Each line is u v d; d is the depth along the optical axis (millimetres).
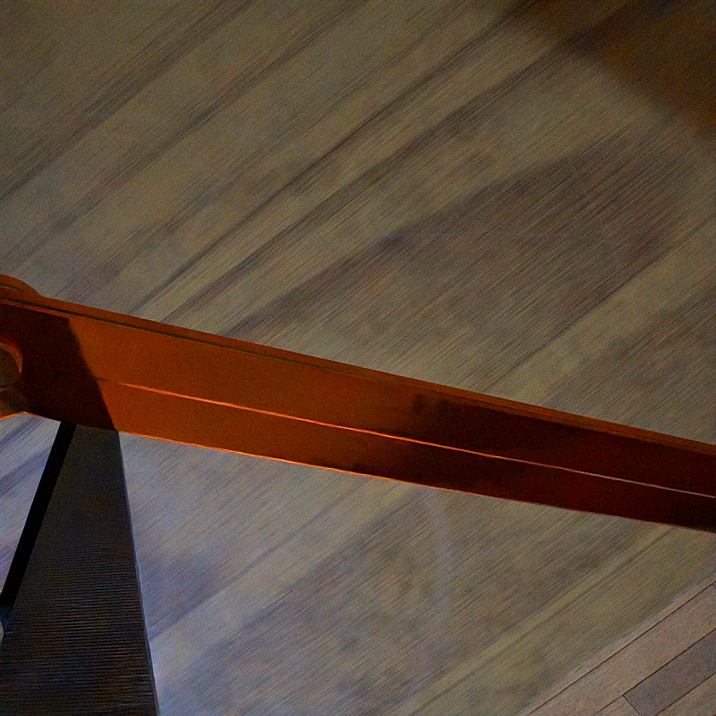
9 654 80
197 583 198
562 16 168
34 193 165
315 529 198
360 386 114
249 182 170
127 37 158
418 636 212
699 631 1445
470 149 174
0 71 157
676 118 178
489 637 215
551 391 195
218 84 163
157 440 185
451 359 189
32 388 103
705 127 179
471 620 213
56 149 163
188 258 173
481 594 211
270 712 214
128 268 172
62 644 81
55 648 81
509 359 191
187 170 168
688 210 185
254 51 162
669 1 169
